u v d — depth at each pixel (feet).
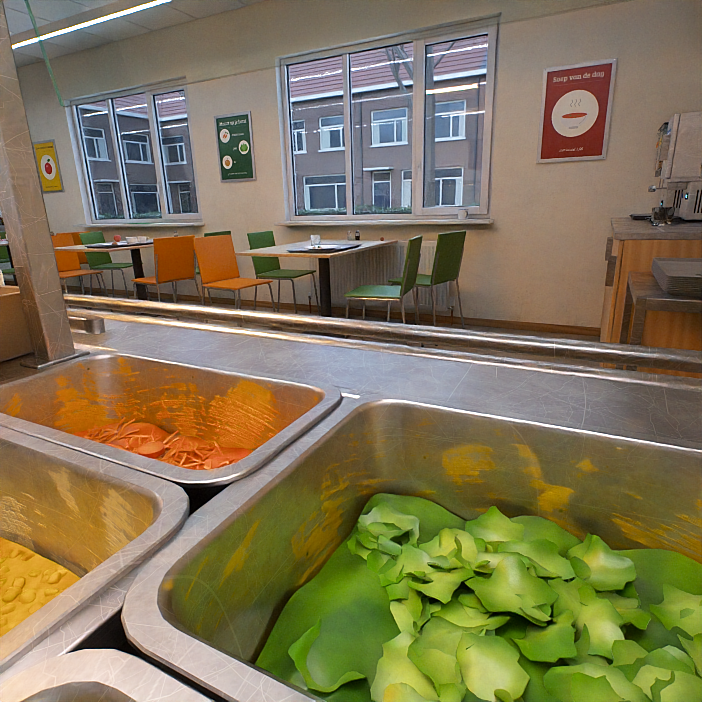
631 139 10.766
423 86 12.659
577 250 11.871
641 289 5.421
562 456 1.093
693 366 2.070
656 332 6.894
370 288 11.261
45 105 19.285
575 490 1.092
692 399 1.249
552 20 10.842
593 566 0.988
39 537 1.099
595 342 2.259
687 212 8.465
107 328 2.197
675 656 0.772
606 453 1.050
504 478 1.164
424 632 0.816
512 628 0.853
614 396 1.283
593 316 12.109
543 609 0.862
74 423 1.668
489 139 12.262
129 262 19.514
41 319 1.641
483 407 1.241
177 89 16.313
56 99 18.901
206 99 15.678
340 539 1.137
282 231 15.708
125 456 1.025
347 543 1.073
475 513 1.213
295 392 1.410
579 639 0.820
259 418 1.490
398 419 1.268
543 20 10.919
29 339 1.809
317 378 1.484
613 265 7.035
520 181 12.041
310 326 2.945
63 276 15.073
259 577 0.871
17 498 1.117
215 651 0.569
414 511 1.191
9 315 1.719
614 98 10.706
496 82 11.904
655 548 1.035
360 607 0.885
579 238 11.779
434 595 0.896
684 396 1.269
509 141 11.911
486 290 13.169
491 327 13.345
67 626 0.627
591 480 1.073
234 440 1.555
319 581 0.988
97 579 0.688
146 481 0.931
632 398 1.267
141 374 1.713
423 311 14.190
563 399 1.274
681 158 8.299
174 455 1.499
